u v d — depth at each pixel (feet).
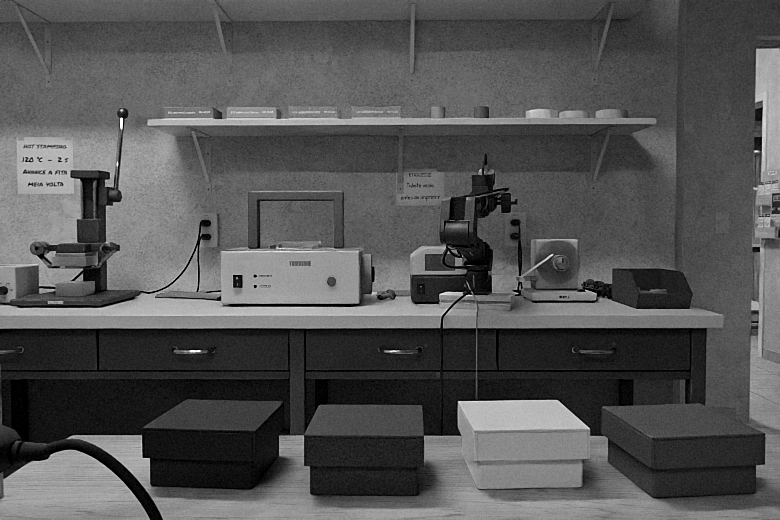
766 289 18.672
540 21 8.077
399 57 8.109
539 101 8.115
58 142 8.183
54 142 8.183
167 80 8.145
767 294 18.622
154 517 1.161
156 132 8.171
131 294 7.330
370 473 1.735
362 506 1.675
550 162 8.142
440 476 1.874
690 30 12.424
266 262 6.635
